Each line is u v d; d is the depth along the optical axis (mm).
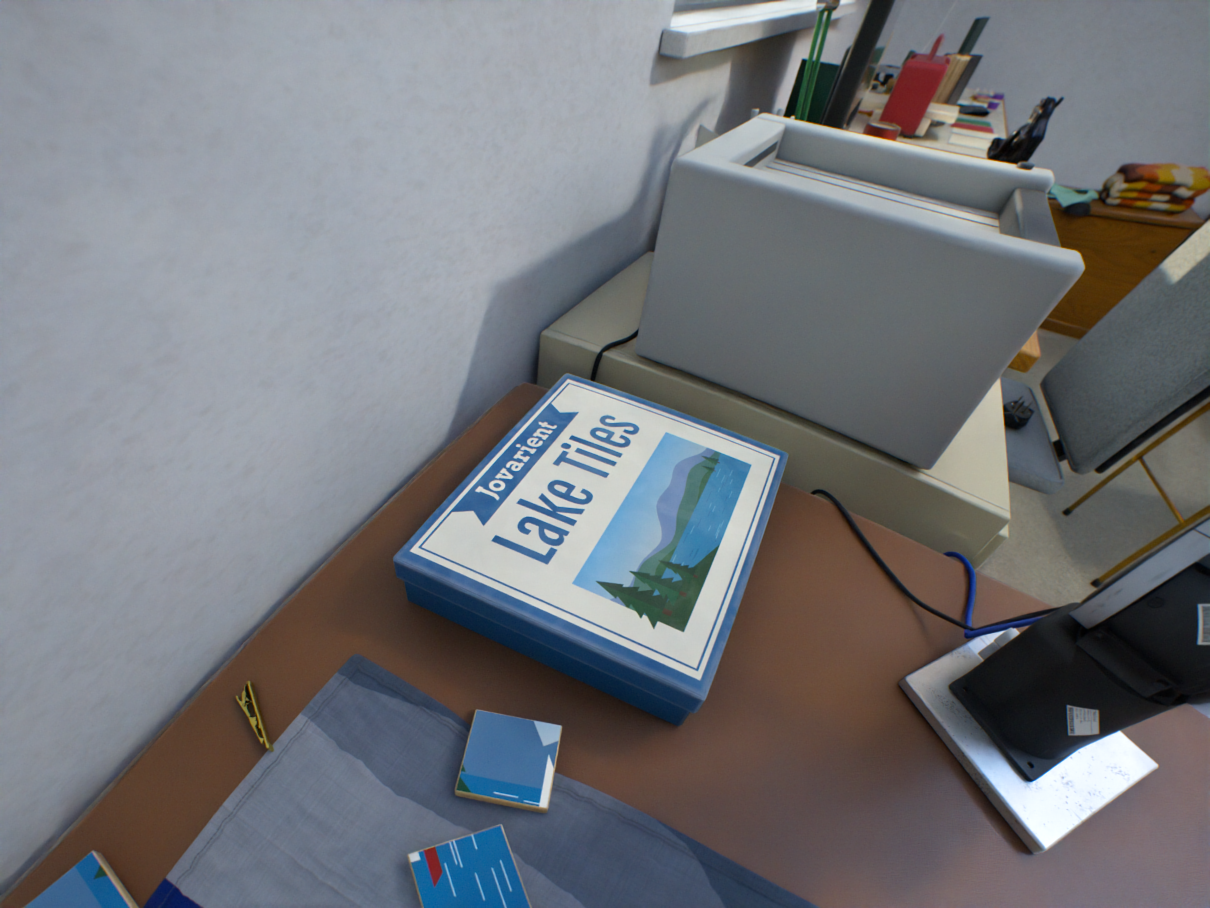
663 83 665
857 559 495
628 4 519
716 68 799
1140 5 2199
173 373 300
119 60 217
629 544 414
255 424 373
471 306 538
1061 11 2273
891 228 425
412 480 516
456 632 420
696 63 726
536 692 396
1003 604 478
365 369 448
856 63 808
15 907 288
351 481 503
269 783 343
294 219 320
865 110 1762
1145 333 996
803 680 415
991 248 404
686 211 494
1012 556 1572
